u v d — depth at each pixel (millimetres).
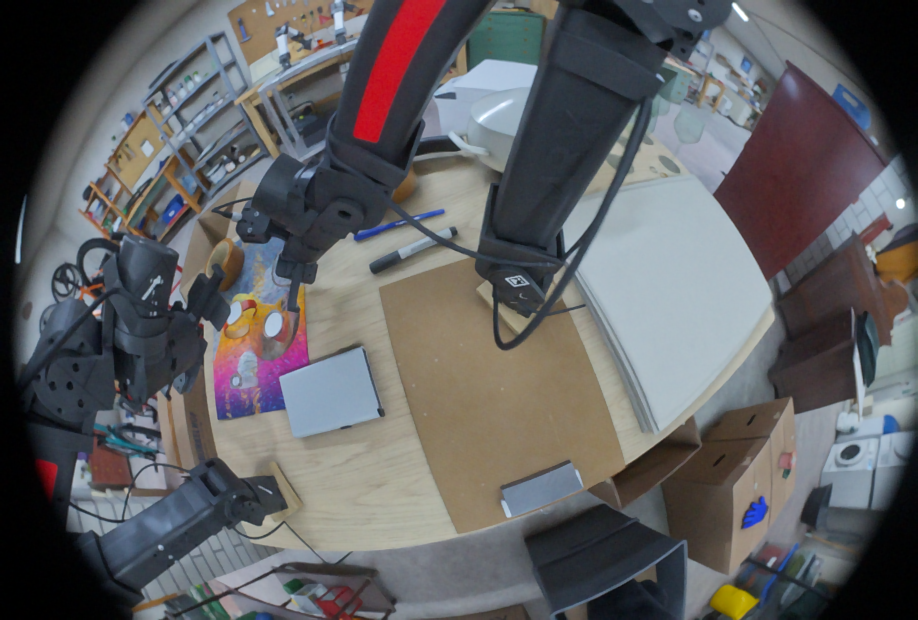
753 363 1048
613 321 335
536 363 345
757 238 924
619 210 397
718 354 308
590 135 112
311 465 305
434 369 347
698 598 448
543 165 141
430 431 321
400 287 386
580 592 381
